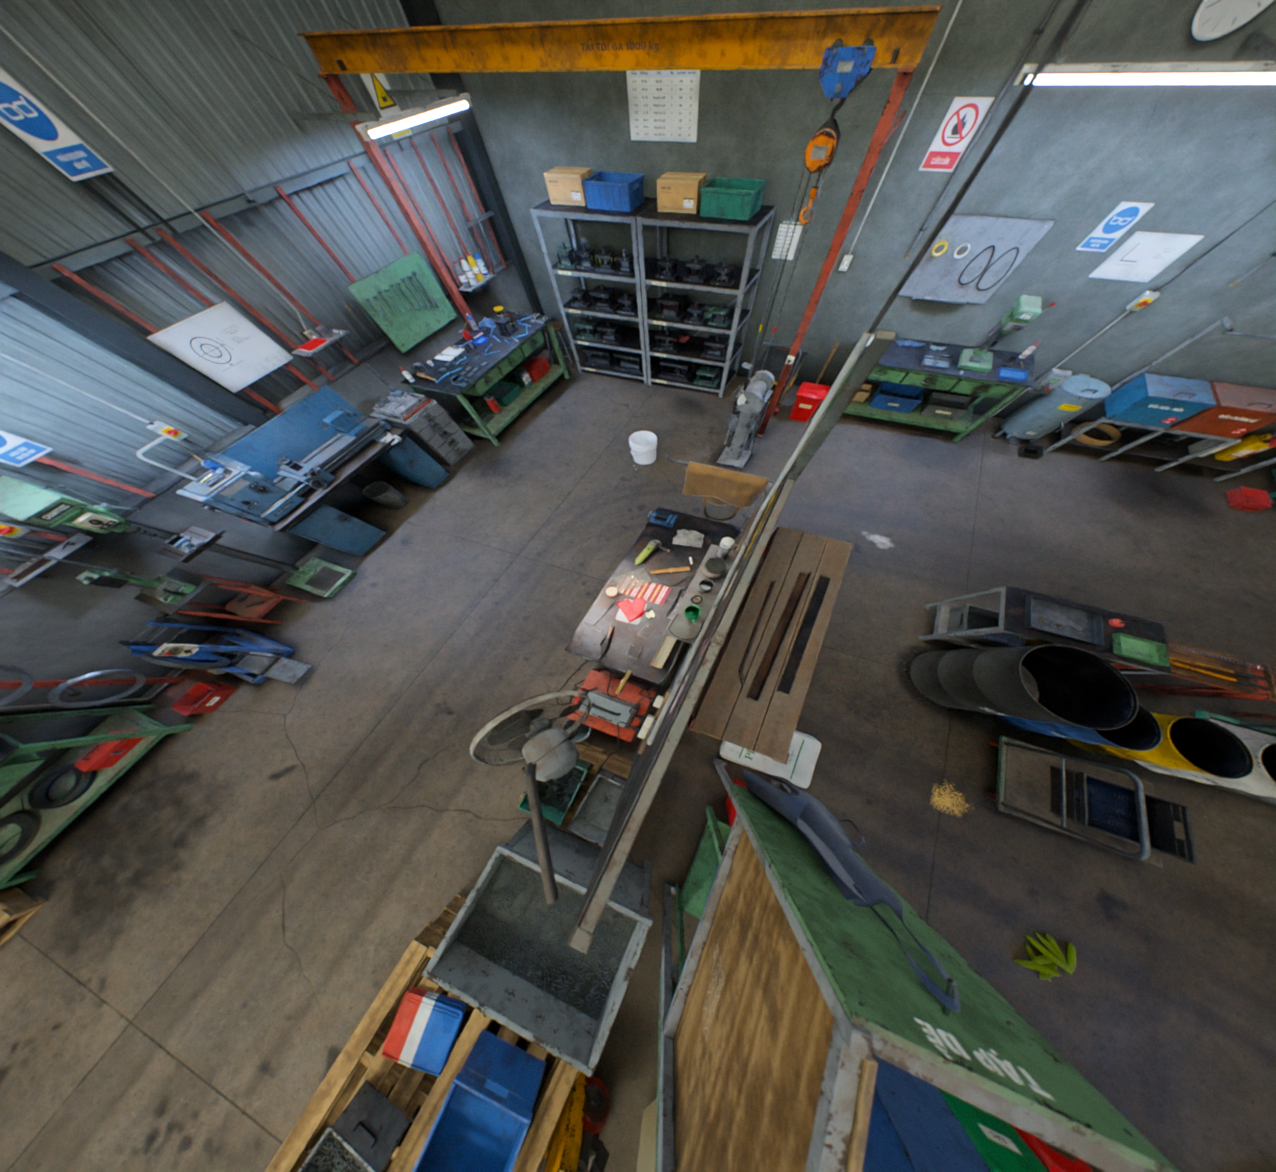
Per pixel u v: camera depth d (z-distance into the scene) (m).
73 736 2.535
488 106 2.834
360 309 2.994
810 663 1.306
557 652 2.813
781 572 1.498
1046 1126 0.563
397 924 2.050
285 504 2.634
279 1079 1.779
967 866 2.074
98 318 1.847
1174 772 2.141
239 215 2.216
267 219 2.321
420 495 3.710
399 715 2.624
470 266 3.451
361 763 2.475
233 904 2.124
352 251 2.770
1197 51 1.784
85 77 1.653
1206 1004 1.777
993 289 2.900
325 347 2.899
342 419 2.807
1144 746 1.878
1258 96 1.841
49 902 2.165
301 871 2.189
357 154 2.545
